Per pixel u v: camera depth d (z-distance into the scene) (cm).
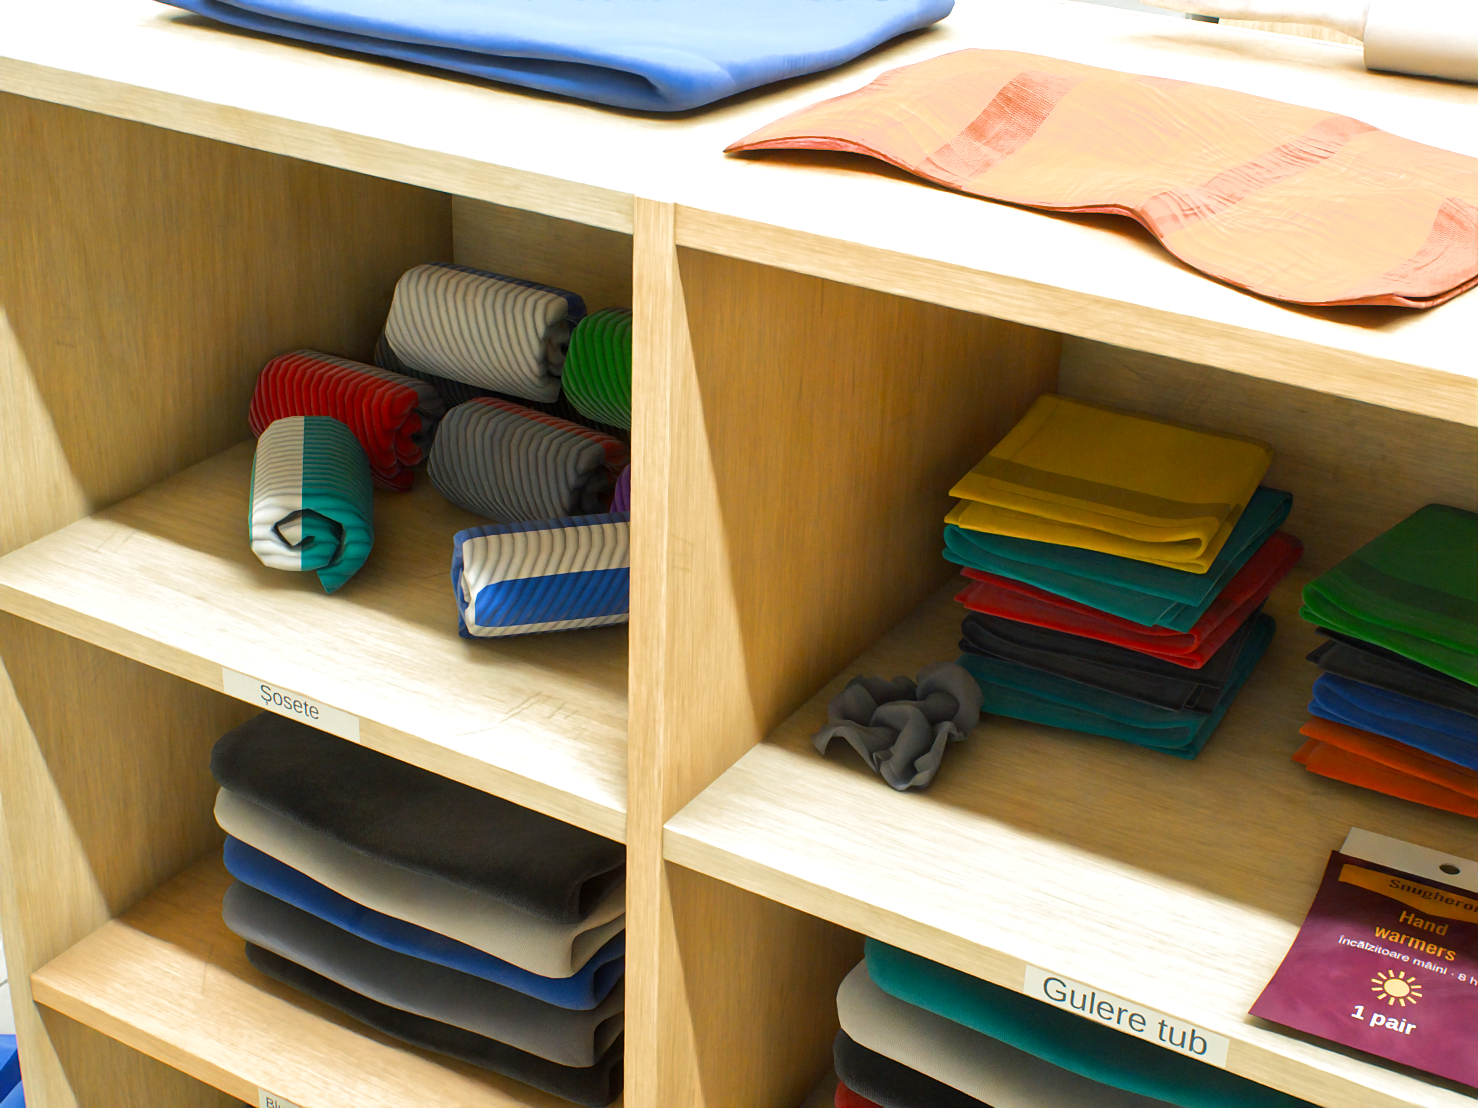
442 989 118.2
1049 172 85.3
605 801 96.8
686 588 91.4
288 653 107.5
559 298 122.1
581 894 112.4
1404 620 97.5
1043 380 121.6
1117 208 79.9
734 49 93.0
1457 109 98.5
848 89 97.9
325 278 132.6
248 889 124.0
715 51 92.2
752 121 92.7
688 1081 104.7
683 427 87.6
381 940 117.8
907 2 103.6
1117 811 97.5
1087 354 122.1
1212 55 106.0
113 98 95.8
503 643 109.2
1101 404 112.7
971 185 84.4
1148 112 88.7
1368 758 100.4
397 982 119.0
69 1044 130.6
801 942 112.4
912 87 88.8
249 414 126.0
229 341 126.6
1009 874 92.8
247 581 114.1
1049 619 102.0
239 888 124.2
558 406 127.9
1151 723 101.4
